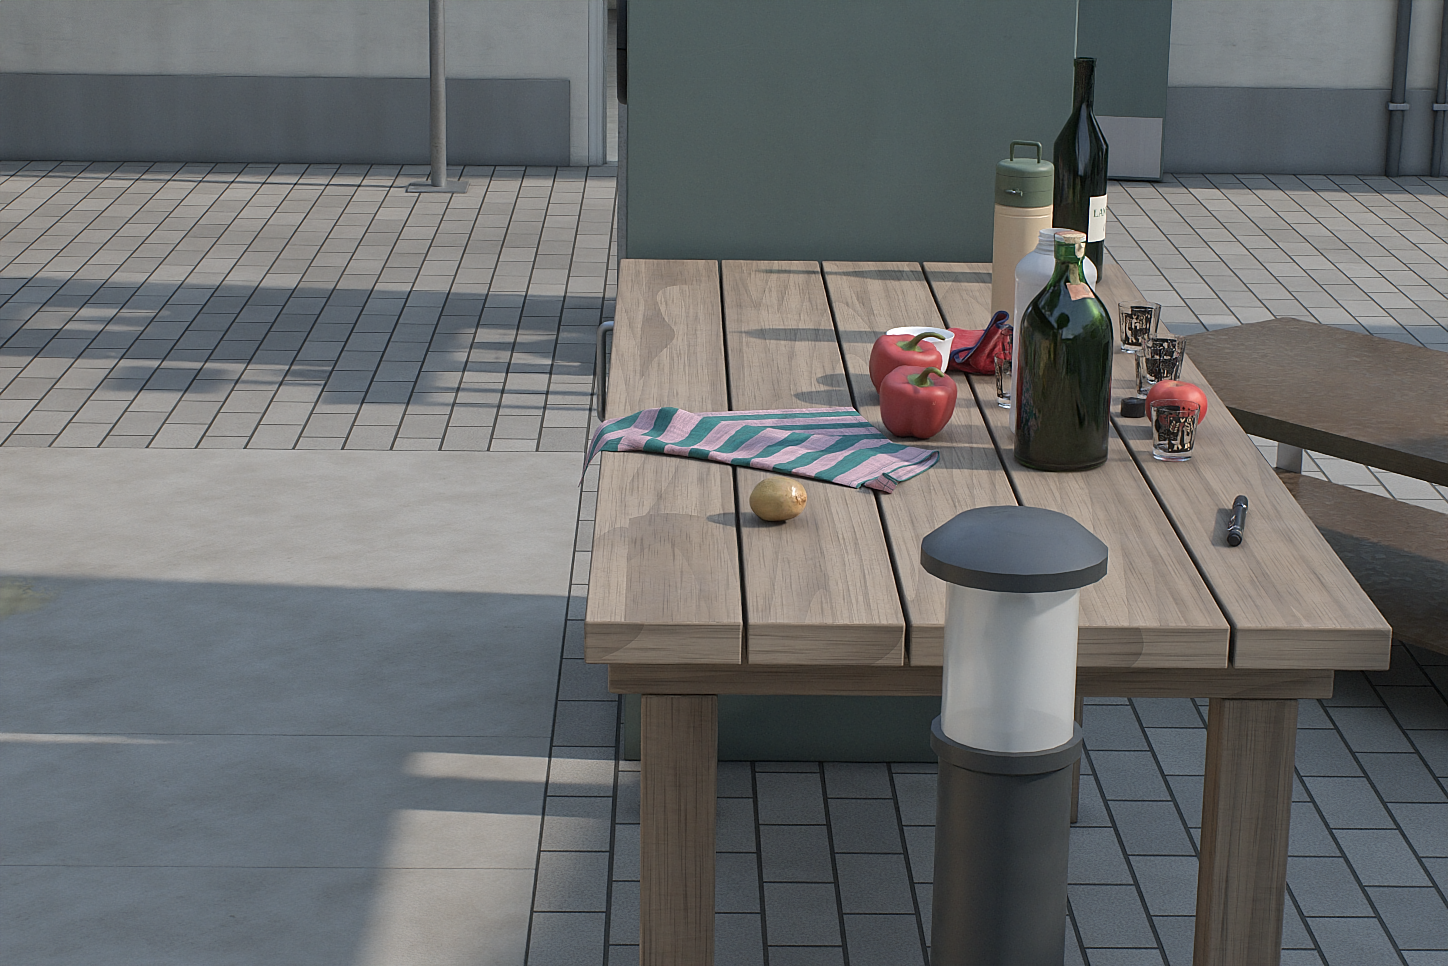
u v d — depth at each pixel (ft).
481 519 17.961
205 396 20.906
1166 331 11.877
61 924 12.091
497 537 17.591
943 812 7.715
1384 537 15.964
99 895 12.382
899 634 8.167
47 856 12.781
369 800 13.465
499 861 12.794
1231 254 26.622
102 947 11.879
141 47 30.533
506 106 30.701
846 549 8.845
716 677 8.610
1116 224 28.016
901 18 13.061
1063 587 7.388
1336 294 24.937
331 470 19.015
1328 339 16.549
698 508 9.259
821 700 13.924
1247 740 8.686
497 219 27.837
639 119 13.167
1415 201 29.490
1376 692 15.094
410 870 12.684
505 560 17.137
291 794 13.524
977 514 7.620
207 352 22.253
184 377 21.458
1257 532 9.081
